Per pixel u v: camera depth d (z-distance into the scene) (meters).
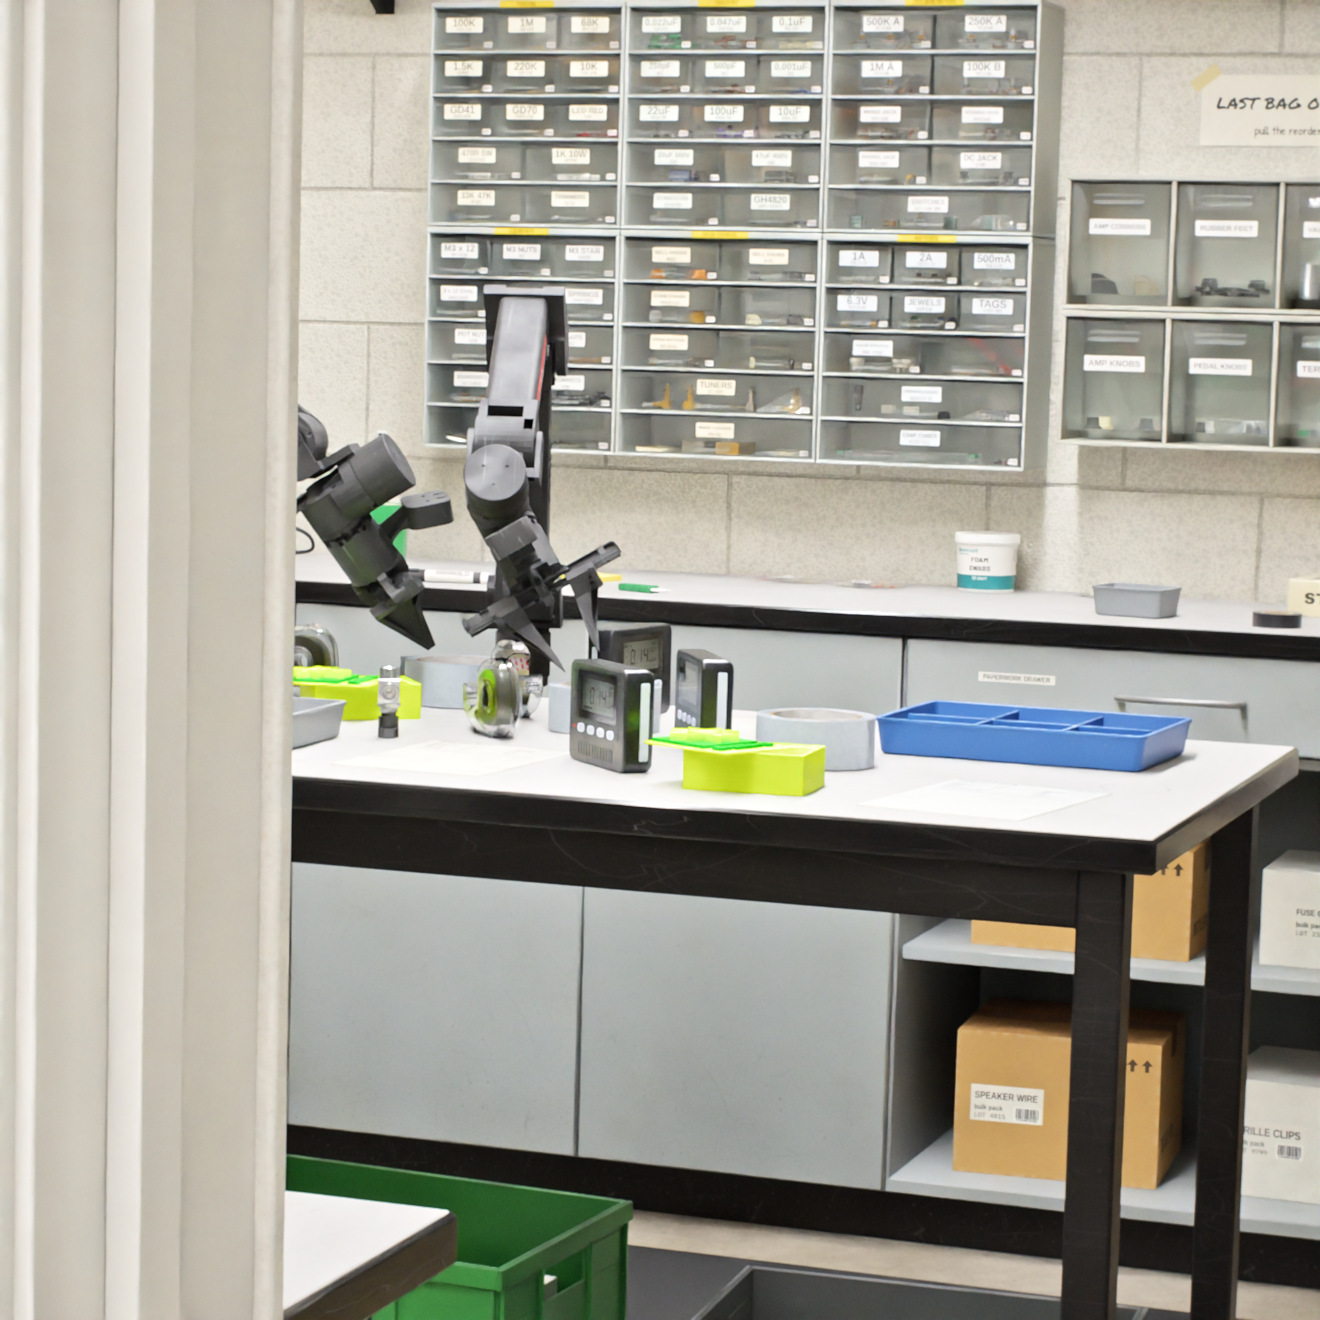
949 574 5.204
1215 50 5.003
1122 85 5.052
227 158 1.112
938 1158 4.923
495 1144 4.978
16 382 1.008
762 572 5.303
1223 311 4.897
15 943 1.027
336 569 5.204
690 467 5.327
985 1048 4.823
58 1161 1.047
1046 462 5.130
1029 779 3.167
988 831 2.860
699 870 2.991
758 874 2.973
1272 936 4.705
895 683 4.717
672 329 5.311
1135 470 5.096
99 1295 1.077
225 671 1.132
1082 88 5.072
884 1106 4.777
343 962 5.033
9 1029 1.027
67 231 1.019
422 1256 1.793
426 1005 4.995
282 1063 1.177
